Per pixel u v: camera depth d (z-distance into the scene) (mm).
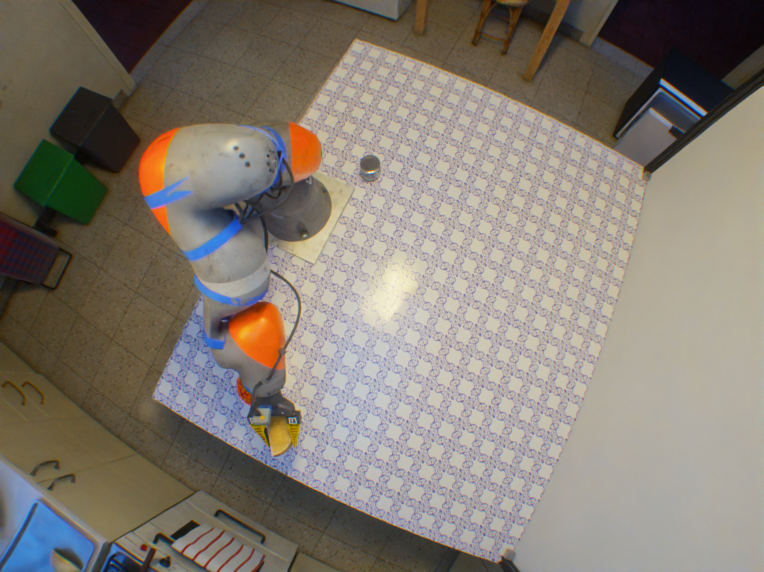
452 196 1396
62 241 2146
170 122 2300
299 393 1264
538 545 1047
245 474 1910
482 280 1339
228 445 1938
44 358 2003
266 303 853
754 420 554
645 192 1409
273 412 927
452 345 1297
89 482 1312
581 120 2321
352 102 1469
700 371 756
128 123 2305
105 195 2201
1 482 1040
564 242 1367
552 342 1299
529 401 1261
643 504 731
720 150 955
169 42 2437
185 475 1900
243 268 689
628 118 2088
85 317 2056
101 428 1808
